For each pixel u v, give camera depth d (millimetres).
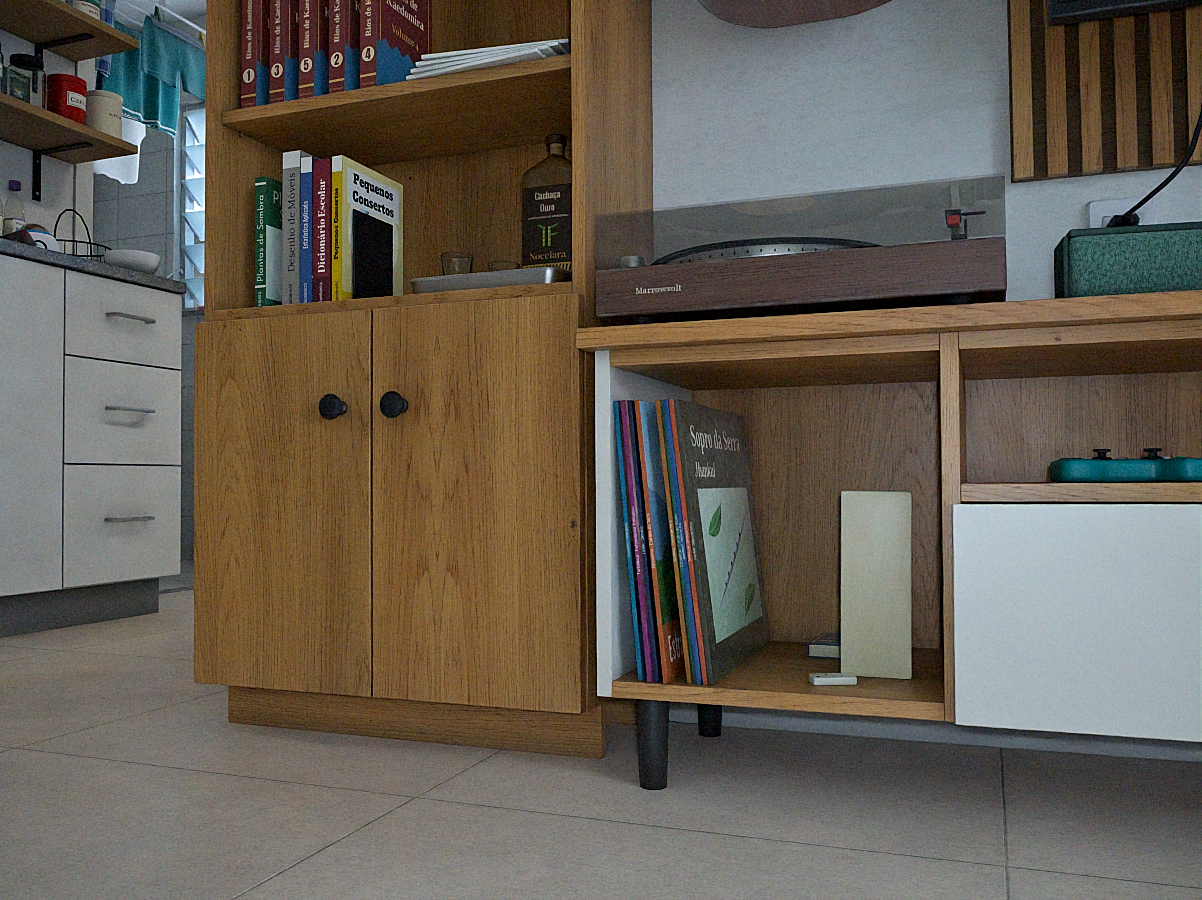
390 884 884
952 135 1366
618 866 924
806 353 1065
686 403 1155
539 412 1244
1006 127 1342
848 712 1042
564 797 1127
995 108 1347
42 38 2771
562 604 1228
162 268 4786
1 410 2252
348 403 1342
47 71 2852
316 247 1431
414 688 1297
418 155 1616
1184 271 971
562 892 865
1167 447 1246
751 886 876
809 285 1053
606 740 1375
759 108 1460
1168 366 1177
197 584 1423
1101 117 1291
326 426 1353
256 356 1396
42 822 1048
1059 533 957
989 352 1038
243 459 1400
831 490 1389
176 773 1226
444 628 1284
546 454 1240
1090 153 1282
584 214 1251
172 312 2736
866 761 1263
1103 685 941
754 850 961
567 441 1230
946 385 1015
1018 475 1306
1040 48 1318
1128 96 1268
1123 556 938
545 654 1235
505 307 1264
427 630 1293
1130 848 956
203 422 1426
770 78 1455
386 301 1348
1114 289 988
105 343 2524
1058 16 1159
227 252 1477
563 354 1235
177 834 1012
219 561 1411
